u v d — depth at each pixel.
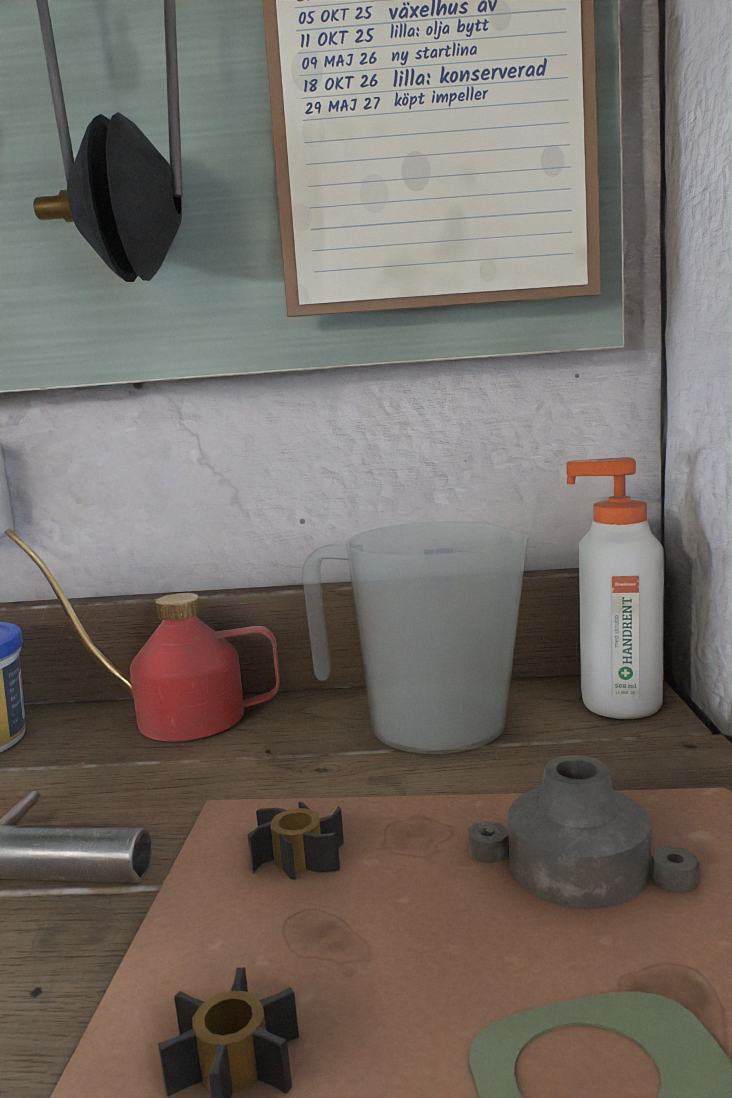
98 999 0.357
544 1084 0.294
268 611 0.686
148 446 0.691
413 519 0.698
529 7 0.553
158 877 0.445
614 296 0.618
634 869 0.392
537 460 0.685
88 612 0.691
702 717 0.633
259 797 0.525
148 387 0.682
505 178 0.574
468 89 0.564
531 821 0.411
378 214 0.580
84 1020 0.345
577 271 0.584
